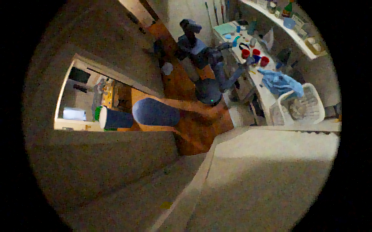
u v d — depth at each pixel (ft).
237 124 5.198
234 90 5.524
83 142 1.691
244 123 5.008
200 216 0.336
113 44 3.589
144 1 7.552
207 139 5.876
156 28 10.864
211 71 6.366
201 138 6.049
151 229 0.719
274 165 0.434
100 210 0.916
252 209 0.233
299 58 1.337
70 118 10.945
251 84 2.833
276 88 2.015
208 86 5.457
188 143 6.364
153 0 1.941
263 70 2.343
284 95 1.517
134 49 5.470
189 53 2.221
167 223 0.314
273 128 1.158
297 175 0.213
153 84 6.767
